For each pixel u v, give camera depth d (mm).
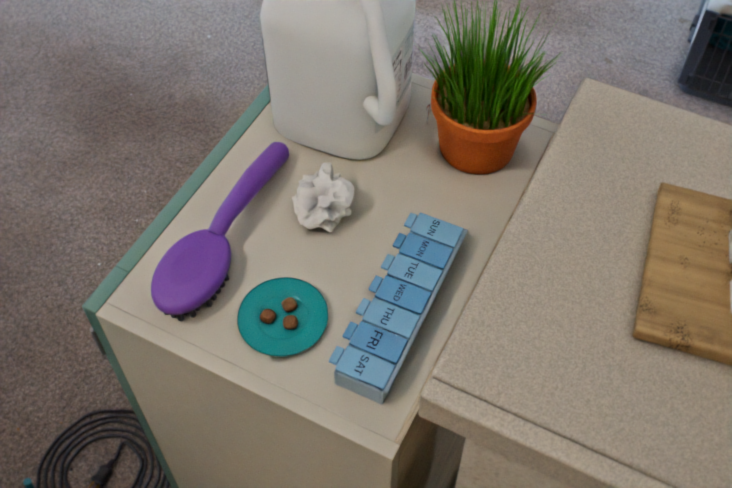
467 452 761
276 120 965
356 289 857
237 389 802
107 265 1871
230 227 903
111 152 2074
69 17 2381
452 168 956
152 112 2158
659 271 733
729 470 641
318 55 850
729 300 716
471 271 871
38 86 2212
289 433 823
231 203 870
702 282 727
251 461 948
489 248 889
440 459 1114
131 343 849
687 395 679
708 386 684
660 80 2246
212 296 842
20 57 2279
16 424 1644
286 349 806
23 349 1743
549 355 699
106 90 2205
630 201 799
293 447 847
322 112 912
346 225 906
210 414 895
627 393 679
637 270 752
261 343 810
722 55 2295
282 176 947
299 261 877
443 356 699
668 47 2326
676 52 2314
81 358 1732
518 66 902
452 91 925
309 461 856
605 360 697
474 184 942
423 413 697
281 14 840
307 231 901
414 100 1021
